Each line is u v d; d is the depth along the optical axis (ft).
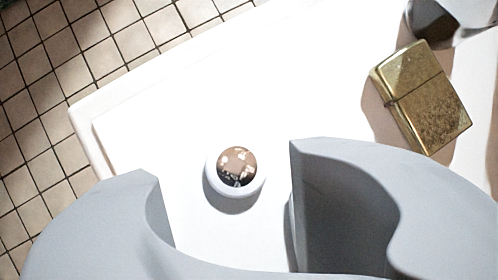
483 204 0.167
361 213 0.244
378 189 0.211
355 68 0.623
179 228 0.601
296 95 0.616
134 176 0.324
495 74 0.639
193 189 0.604
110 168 0.607
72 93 3.326
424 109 0.581
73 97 3.326
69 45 3.333
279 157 0.612
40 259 0.173
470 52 0.637
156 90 0.604
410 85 0.582
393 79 0.582
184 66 0.617
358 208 0.248
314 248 0.333
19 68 3.302
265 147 0.612
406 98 0.581
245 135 0.610
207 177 0.589
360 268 0.260
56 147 3.307
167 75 0.615
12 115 3.286
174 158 0.603
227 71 0.611
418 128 0.579
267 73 0.614
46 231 0.210
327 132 0.618
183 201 0.603
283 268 0.609
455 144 0.631
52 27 3.326
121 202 0.241
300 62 0.618
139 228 0.194
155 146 0.602
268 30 0.616
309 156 0.299
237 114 0.610
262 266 0.607
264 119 0.612
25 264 0.171
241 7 3.430
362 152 0.272
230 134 0.609
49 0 3.328
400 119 0.593
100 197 0.270
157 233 0.256
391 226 0.194
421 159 0.234
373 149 0.277
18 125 3.288
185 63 0.617
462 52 0.636
